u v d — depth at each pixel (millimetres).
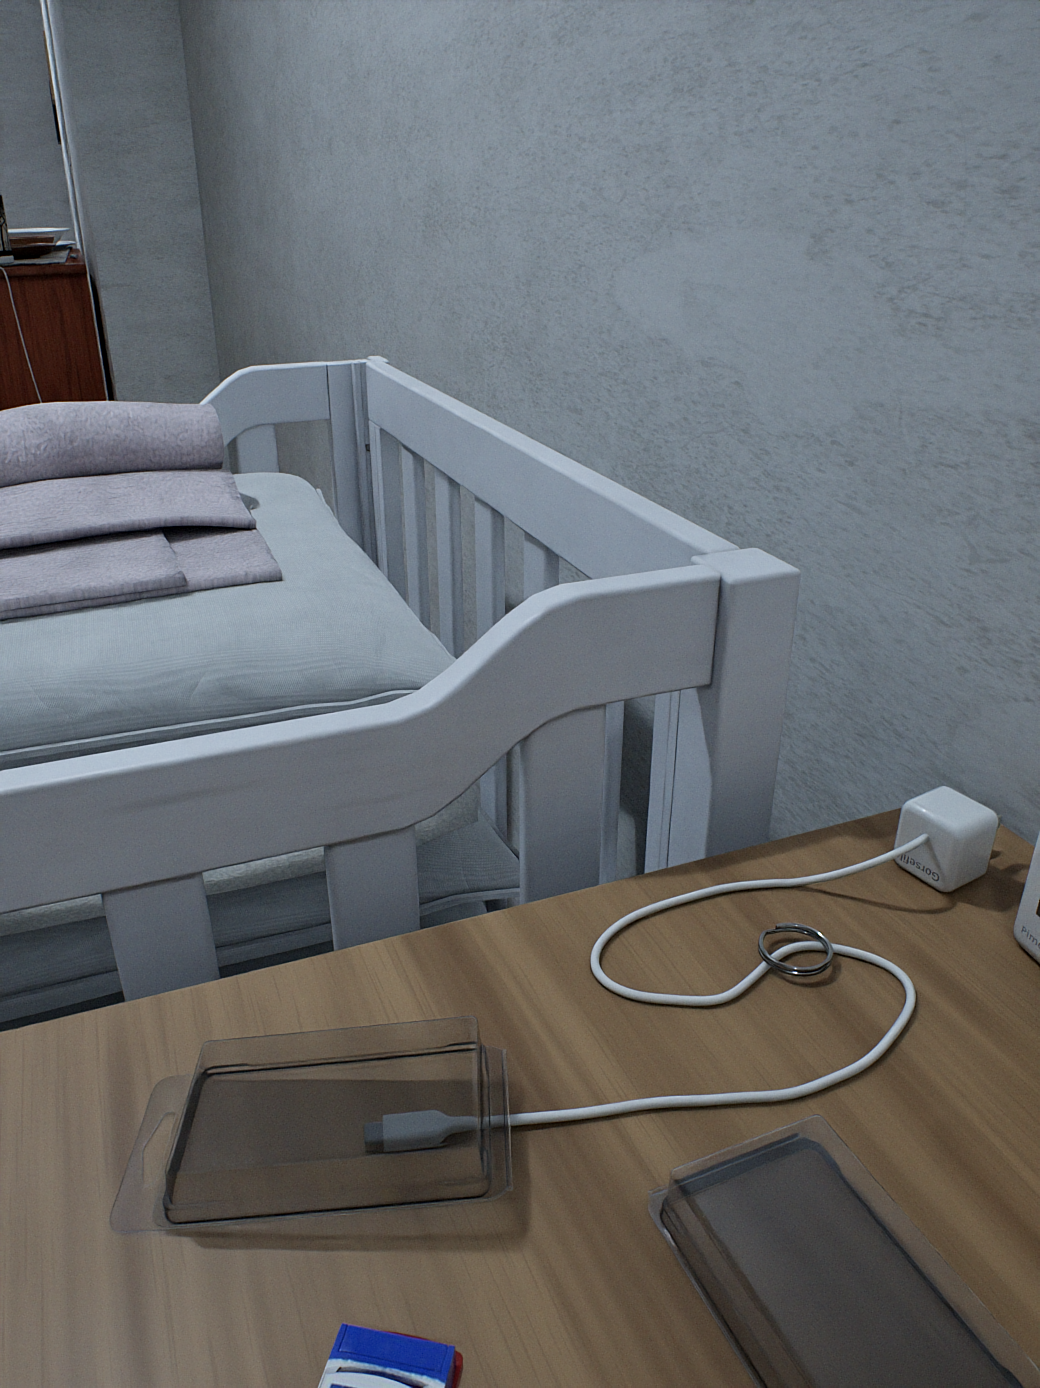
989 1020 393
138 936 456
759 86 616
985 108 469
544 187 912
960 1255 305
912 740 592
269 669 593
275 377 1071
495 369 1094
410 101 1200
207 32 2479
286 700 592
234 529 759
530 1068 374
